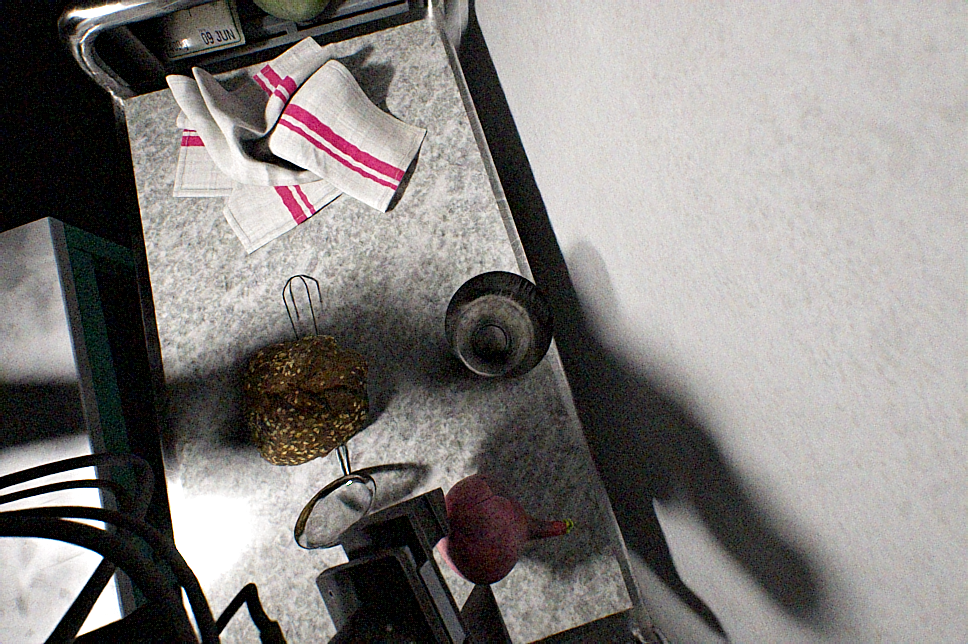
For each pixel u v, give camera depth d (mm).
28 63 1410
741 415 212
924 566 139
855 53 115
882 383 135
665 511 351
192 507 333
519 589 318
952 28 95
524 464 336
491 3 414
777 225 157
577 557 322
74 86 1390
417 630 177
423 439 341
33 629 349
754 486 218
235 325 361
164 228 380
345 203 383
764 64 143
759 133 153
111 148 1342
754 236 169
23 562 359
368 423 344
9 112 1374
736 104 159
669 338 261
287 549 325
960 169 100
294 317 362
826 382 156
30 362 394
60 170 1329
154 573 142
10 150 1346
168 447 345
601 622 315
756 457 210
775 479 200
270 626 166
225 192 385
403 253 372
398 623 178
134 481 410
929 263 112
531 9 322
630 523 463
